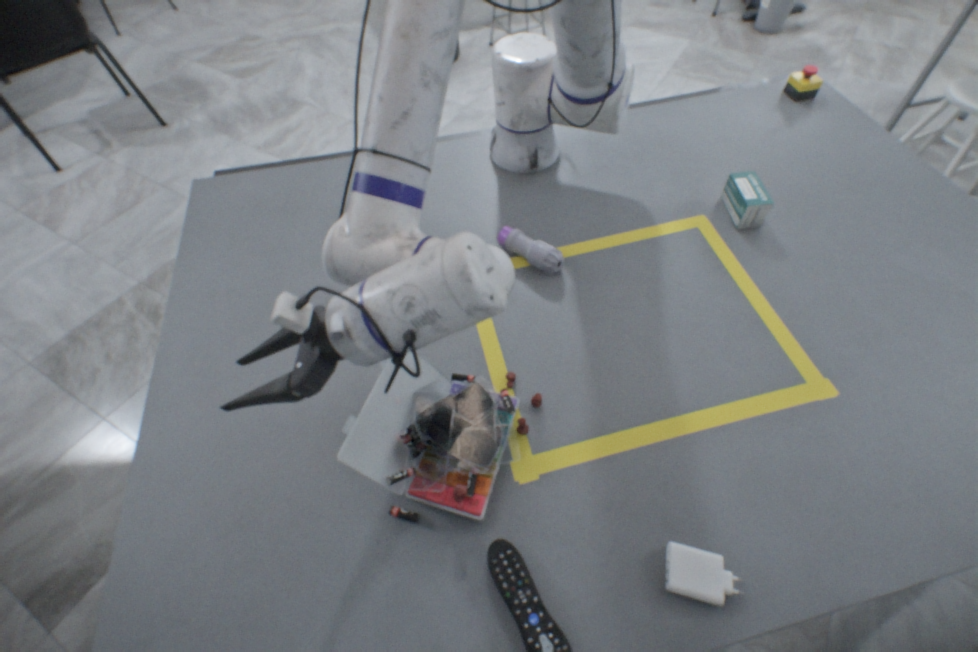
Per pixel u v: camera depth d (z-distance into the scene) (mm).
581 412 910
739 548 773
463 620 720
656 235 1188
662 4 3672
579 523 795
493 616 722
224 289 1102
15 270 2163
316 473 850
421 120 644
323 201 1278
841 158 1349
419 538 785
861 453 862
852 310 1045
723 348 992
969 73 3004
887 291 1074
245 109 2908
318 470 853
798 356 978
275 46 3363
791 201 1251
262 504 822
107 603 742
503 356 986
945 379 946
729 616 721
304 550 779
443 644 704
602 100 1092
